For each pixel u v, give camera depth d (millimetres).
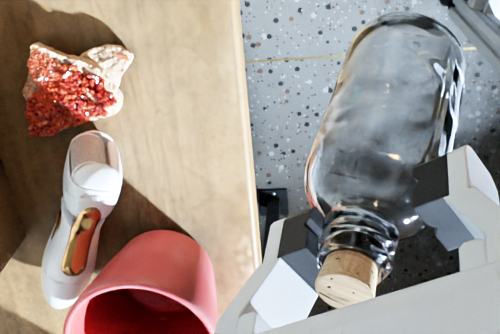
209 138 503
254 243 540
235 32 469
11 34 479
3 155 520
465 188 157
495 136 1337
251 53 1297
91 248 504
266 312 181
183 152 510
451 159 167
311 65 1300
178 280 463
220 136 502
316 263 184
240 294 183
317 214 192
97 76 470
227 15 464
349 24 1262
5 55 486
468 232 166
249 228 534
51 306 578
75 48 481
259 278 183
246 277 553
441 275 1480
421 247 1453
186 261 494
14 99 500
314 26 1268
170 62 481
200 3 462
